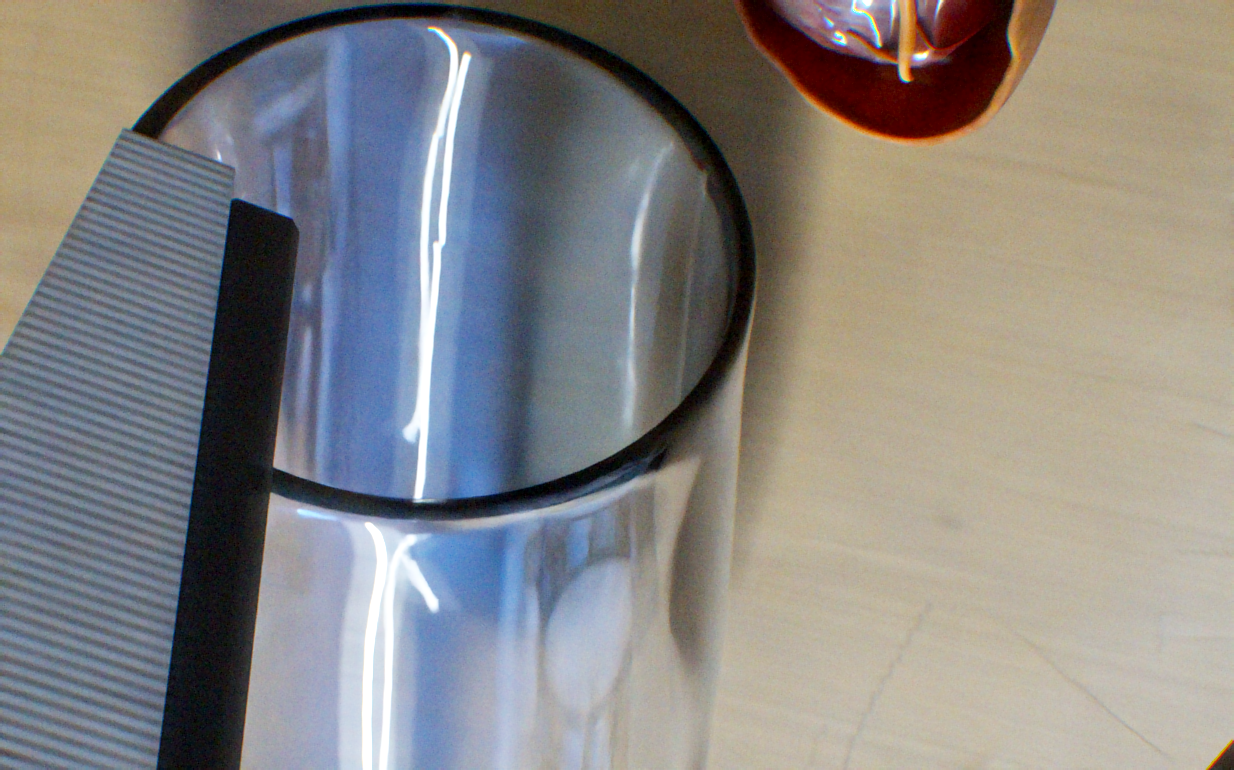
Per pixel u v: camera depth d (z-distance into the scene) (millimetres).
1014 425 273
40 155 303
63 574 60
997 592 292
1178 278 250
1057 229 252
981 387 271
